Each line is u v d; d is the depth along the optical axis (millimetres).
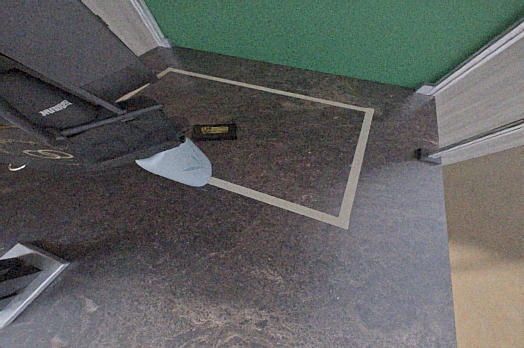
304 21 518
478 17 398
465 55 474
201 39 695
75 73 87
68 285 281
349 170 414
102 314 262
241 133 476
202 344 246
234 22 587
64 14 70
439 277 295
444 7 400
